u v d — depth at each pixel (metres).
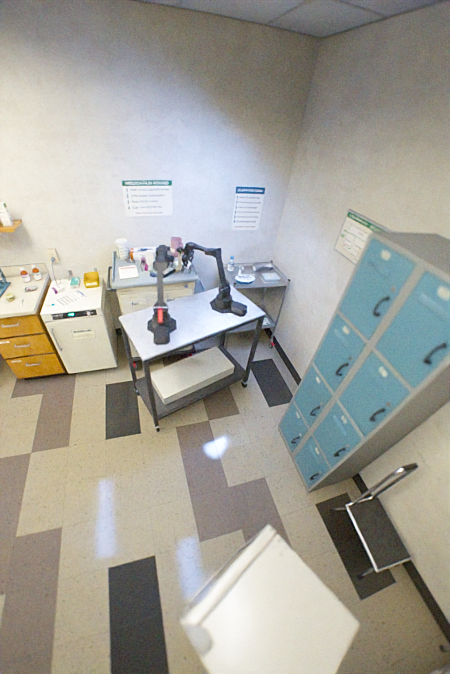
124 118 1.718
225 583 0.903
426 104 1.138
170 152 1.946
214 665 0.743
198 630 0.796
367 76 1.399
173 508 1.802
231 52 1.609
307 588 0.904
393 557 1.468
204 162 2.061
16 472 1.862
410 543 1.559
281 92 1.839
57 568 1.480
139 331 1.747
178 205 2.252
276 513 1.824
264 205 2.456
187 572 1.533
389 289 1.055
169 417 2.345
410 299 0.969
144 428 2.244
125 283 2.005
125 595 1.423
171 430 2.253
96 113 1.655
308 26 1.481
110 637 1.285
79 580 1.451
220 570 1.512
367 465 1.857
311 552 1.653
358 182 1.613
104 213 2.127
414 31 1.117
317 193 2.010
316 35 1.613
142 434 2.201
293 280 2.559
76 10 1.305
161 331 1.684
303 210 2.222
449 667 1.140
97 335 2.268
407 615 1.423
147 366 1.633
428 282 0.891
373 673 1.242
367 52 1.367
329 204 1.905
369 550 1.493
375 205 1.523
